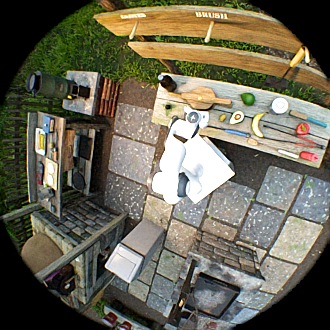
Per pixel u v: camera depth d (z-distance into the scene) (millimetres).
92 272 1954
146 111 2033
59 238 1734
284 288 1730
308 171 1492
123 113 2161
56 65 2518
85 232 1988
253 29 436
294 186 1564
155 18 513
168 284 2381
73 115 2517
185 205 2050
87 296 1903
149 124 2048
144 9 476
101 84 1817
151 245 1842
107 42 2082
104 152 2389
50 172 1683
